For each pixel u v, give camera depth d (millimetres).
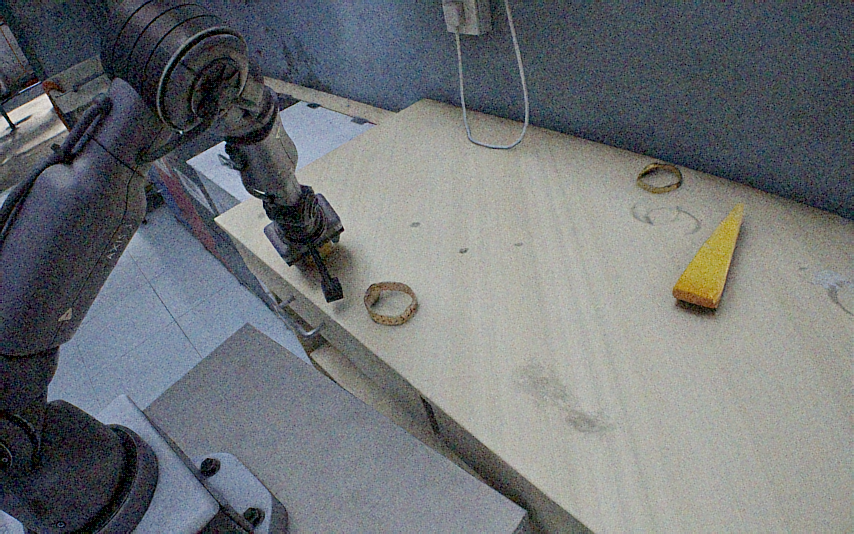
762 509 396
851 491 385
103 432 407
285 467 613
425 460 585
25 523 348
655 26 679
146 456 425
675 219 688
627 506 425
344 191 921
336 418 653
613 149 851
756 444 438
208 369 764
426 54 1082
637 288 609
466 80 1038
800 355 494
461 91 997
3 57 6939
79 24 3533
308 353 1226
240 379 736
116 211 290
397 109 1292
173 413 711
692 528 399
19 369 299
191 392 735
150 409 725
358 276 730
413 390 603
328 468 601
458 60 1020
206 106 290
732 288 578
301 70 1562
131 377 1817
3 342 278
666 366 521
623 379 520
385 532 530
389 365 596
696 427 464
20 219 266
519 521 513
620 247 668
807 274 569
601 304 601
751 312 547
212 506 404
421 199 850
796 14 535
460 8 864
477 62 984
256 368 747
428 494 554
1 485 330
